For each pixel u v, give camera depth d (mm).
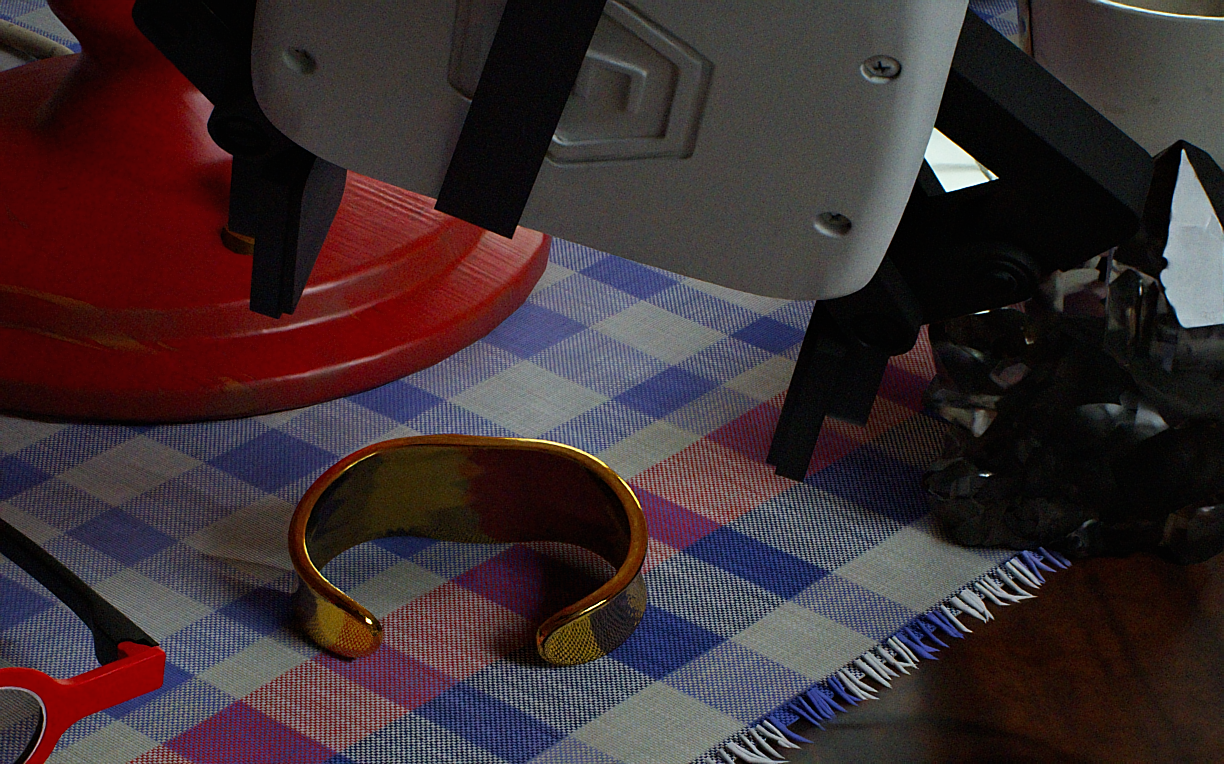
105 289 724
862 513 692
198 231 737
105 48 744
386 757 621
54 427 723
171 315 722
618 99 514
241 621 659
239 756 622
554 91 509
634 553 648
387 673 644
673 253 538
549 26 496
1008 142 529
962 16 507
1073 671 645
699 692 638
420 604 664
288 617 661
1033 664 647
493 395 732
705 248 535
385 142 537
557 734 627
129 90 750
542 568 675
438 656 649
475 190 537
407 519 680
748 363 744
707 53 499
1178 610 662
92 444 717
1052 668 646
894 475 704
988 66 524
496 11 506
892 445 714
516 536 681
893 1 483
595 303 767
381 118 533
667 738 626
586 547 677
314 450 714
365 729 629
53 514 693
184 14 558
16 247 736
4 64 880
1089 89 760
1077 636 655
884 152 509
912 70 495
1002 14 903
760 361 745
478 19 507
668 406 729
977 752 623
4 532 645
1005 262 548
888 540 683
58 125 760
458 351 744
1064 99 532
